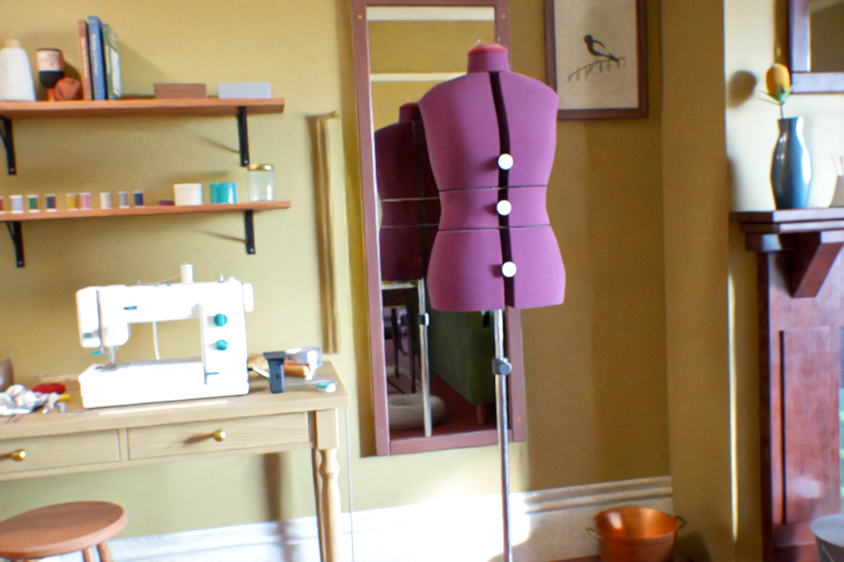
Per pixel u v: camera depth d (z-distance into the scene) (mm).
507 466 2227
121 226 2521
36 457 2019
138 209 2365
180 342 2580
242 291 2217
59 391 2254
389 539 2741
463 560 2797
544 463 2847
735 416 2529
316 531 2694
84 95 2314
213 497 2636
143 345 2560
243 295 2209
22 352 2493
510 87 2092
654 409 2912
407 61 2636
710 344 2616
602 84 2771
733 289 2495
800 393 2489
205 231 2570
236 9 2538
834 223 2325
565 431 2853
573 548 2872
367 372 2703
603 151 2804
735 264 2490
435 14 2642
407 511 2753
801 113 2495
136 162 2515
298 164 2609
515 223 2102
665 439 2929
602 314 2847
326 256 2648
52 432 1986
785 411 2484
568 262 2809
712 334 2600
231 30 2540
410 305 2698
